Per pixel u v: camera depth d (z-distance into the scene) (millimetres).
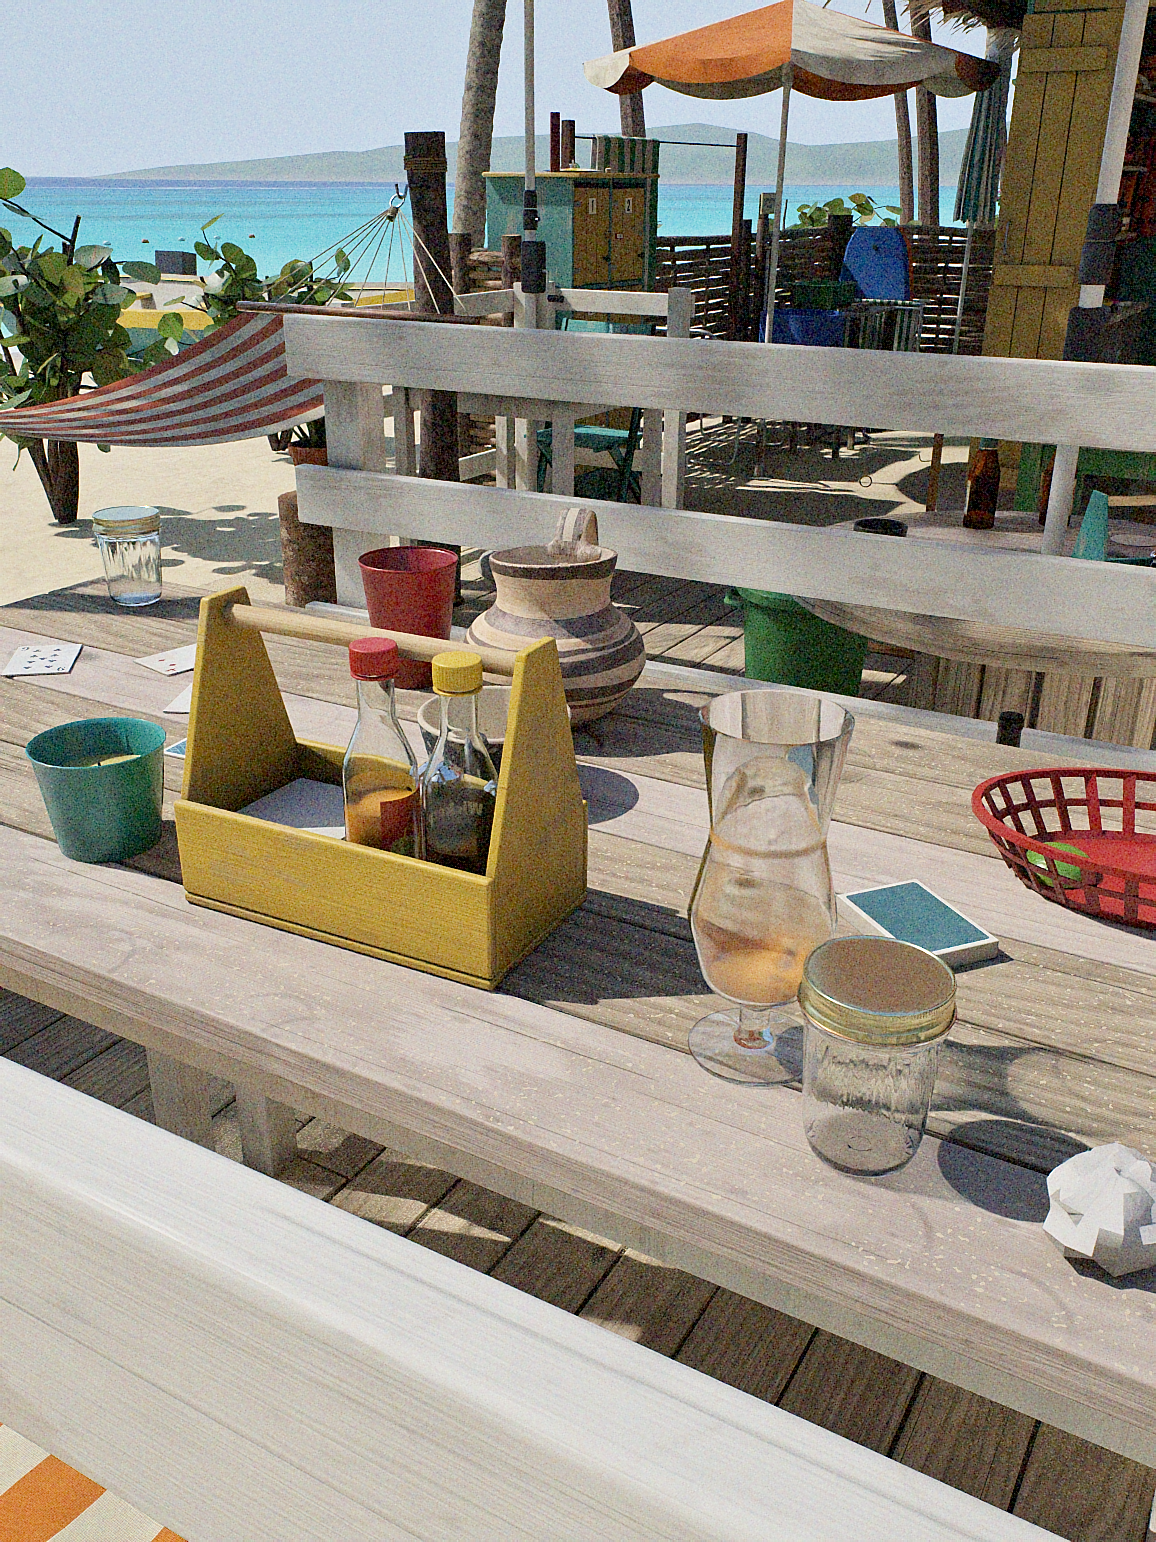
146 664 1346
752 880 942
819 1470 190
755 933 875
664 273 7471
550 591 1127
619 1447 193
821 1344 1733
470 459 5583
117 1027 947
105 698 1264
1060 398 1376
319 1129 2118
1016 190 5463
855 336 8420
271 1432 233
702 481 6748
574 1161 676
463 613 4650
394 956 835
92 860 959
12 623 1474
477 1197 1980
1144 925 880
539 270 4685
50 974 859
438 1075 735
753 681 1672
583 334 1606
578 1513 197
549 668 795
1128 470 3674
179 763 1124
